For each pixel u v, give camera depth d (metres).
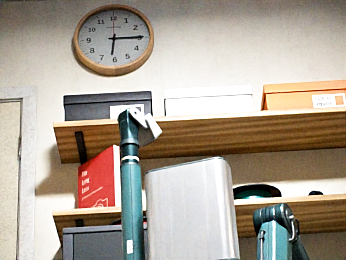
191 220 2.080
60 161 3.280
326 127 3.165
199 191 2.108
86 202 3.093
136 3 3.631
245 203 2.913
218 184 2.103
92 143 3.165
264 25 3.571
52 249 3.112
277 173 3.248
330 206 2.957
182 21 3.584
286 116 3.088
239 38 3.541
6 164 3.279
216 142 3.208
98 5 3.627
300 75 3.454
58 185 3.233
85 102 3.136
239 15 3.596
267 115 3.076
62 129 3.075
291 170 3.254
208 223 2.063
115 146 3.085
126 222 2.188
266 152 3.291
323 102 3.132
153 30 3.564
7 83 3.448
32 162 3.263
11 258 3.099
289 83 3.167
